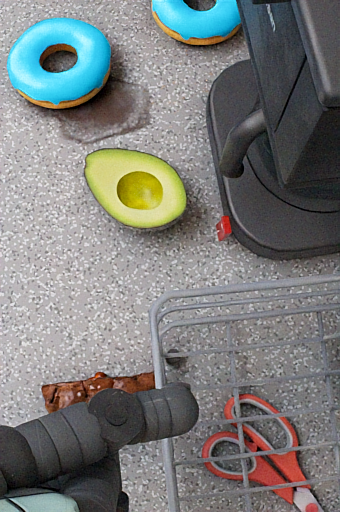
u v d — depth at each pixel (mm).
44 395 582
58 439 191
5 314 617
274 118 419
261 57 424
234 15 665
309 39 321
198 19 658
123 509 225
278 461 583
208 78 682
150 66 683
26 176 650
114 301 624
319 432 601
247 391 608
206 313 624
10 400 598
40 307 620
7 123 663
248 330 621
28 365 607
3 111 666
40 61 664
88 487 191
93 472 202
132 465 588
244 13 448
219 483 587
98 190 615
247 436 598
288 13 350
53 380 604
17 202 643
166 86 678
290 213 608
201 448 594
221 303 550
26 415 596
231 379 610
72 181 650
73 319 618
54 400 575
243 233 605
